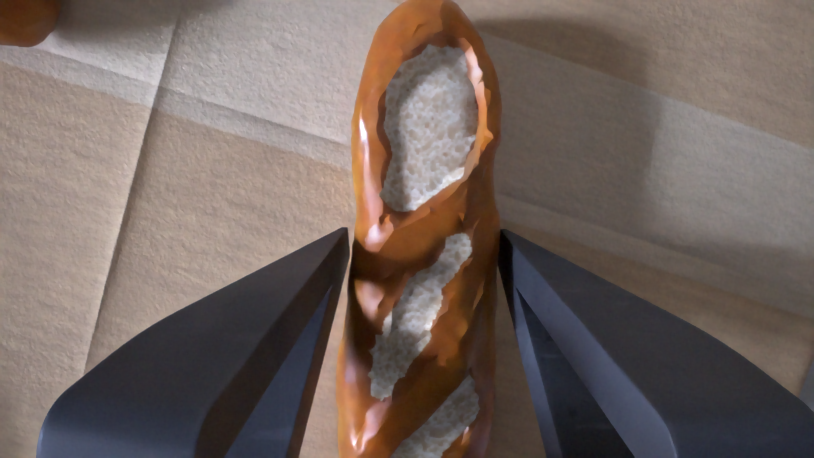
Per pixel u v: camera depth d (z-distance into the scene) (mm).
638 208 133
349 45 128
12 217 130
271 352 75
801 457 52
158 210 130
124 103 128
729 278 136
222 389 59
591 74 130
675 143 132
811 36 130
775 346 138
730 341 137
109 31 126
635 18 129
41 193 129
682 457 52
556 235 133
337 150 130
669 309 136
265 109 129
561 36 129
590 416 91
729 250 135
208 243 131
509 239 115
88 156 129
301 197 131
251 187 130
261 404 93
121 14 126
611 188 133
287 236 132
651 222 134
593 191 133
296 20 127
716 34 130
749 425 53
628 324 75
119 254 131
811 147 133
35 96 127
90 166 129
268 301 82
